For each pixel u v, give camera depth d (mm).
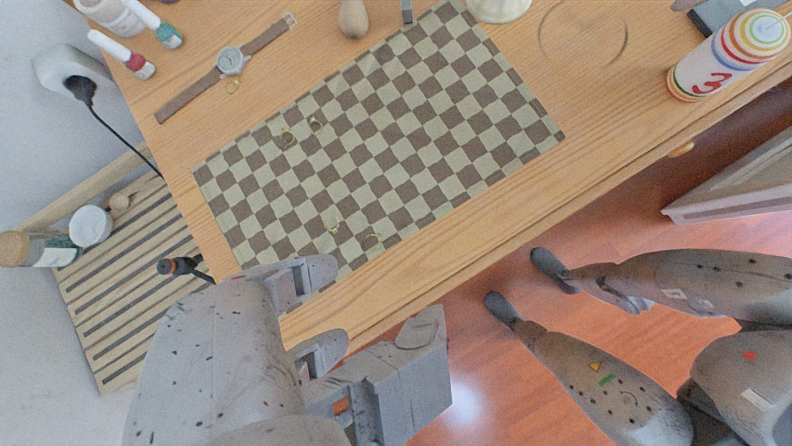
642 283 512
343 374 96
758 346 301
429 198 331
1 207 615
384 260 329
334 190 344
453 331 1027
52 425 547
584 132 321
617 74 324
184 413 62
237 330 83
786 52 307
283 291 149
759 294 340
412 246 327
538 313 1003
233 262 349
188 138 376
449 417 995
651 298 529
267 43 376
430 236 326
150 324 620
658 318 960
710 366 323
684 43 320
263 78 374
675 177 1005
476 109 337
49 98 495
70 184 657
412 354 103
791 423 256
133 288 640
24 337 580
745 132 997
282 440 51
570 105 326
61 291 655
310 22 376
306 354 184
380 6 367
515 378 987
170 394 65
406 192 334
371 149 345
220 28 390
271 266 161
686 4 270
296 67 370
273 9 384
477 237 320
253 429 53
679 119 311
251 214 353
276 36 376
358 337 322
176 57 392
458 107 339
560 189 317
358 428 91
